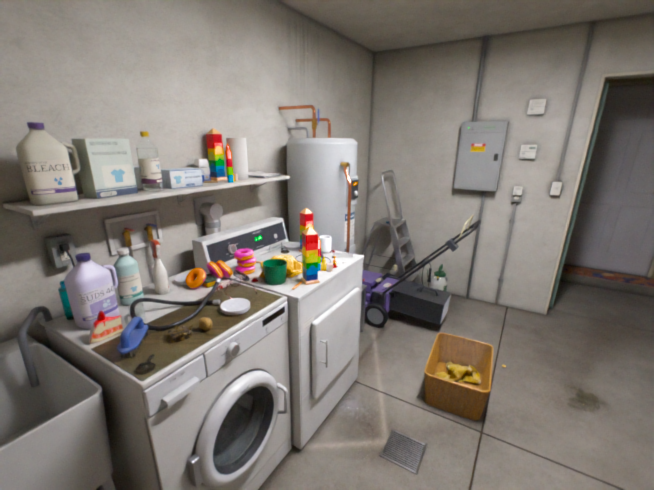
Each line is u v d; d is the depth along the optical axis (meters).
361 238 3.943
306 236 1.550
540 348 2.696
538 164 2.926
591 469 1.702
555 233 2.997
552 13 2.356
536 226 3.060
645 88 3.441
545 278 3.135
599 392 2.224
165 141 1.677
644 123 3.514
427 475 1.669
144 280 1.710
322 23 2.567
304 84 2.538
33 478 0.903
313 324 1.614
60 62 1.268
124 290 1.389
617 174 3.732
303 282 1.651
